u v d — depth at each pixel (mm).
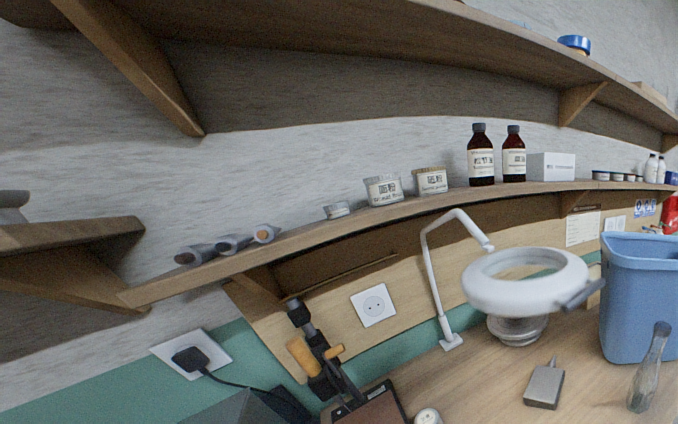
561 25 406
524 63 347
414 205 304
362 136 272
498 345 636
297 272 264
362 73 213
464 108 390
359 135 267
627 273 437
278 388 276
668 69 822
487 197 401
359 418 369
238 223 169
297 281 269
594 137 730
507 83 422
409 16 150
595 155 779
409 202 296
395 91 271
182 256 90
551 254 340
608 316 529
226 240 126
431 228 384
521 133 531
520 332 596
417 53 236
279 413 282
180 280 89
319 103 191
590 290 264
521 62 341
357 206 326
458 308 634
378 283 411
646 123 882
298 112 175
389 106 279
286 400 284
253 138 145
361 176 307
